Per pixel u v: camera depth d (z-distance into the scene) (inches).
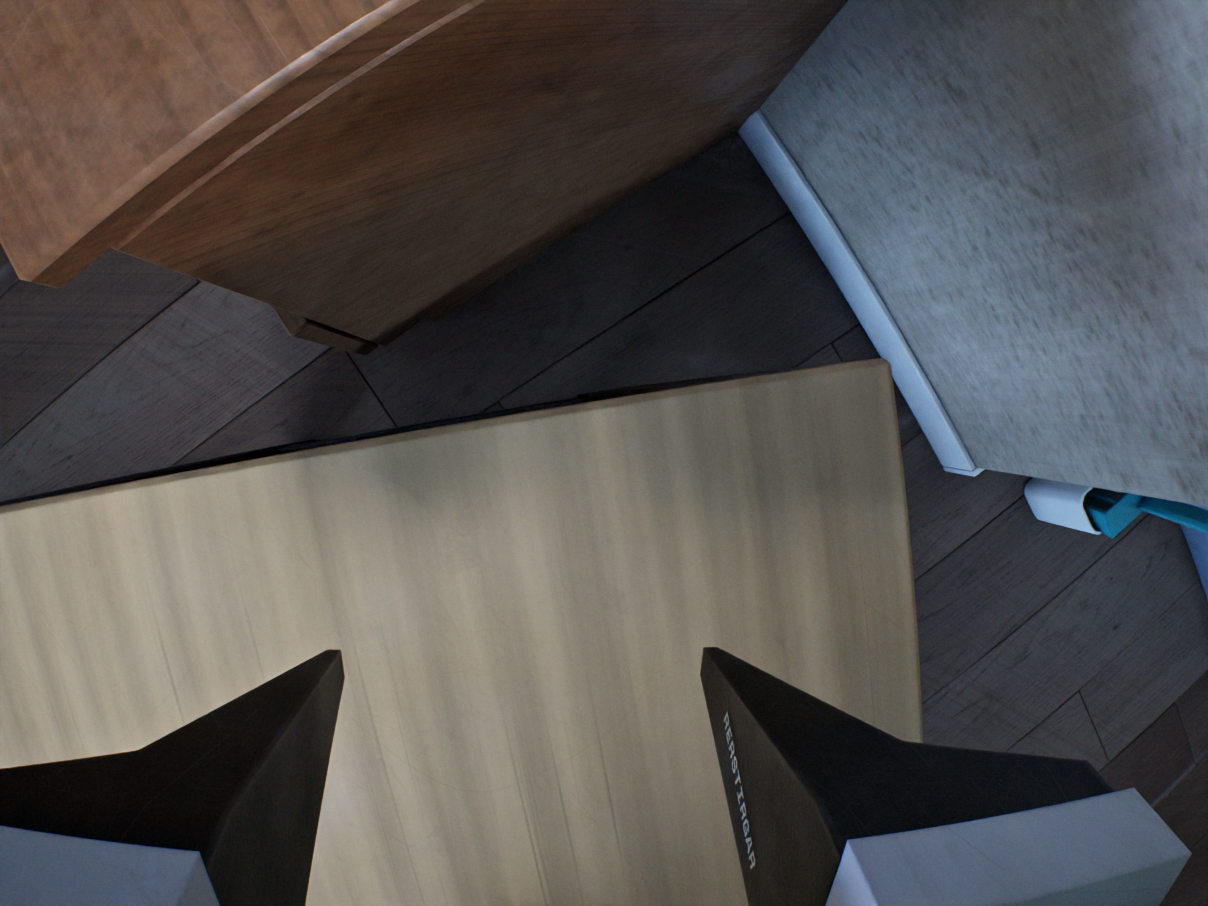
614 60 12.59
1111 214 14.11
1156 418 16.36
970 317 21.88
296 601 6.20
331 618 6.24
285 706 3.88
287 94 7.39
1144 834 2.55
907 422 29.28
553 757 6.51
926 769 3.23
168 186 7.46
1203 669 31.95
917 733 6.82
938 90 16.76
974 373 23.60
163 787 2.88
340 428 27.37
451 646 6.35
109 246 7.69
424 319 27.33
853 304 28.29
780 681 4.45
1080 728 31.38
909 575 6.67
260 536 6.13
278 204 9.85
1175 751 32.21
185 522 6.06
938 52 15.84
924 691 30.35
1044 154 14.90
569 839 6.59
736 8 13.40
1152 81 11.08
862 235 24.92
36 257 6.96
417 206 13.87
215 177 8.00
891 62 17.63
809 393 6.44
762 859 3.65
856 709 6.73
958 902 2.35
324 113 8.32
